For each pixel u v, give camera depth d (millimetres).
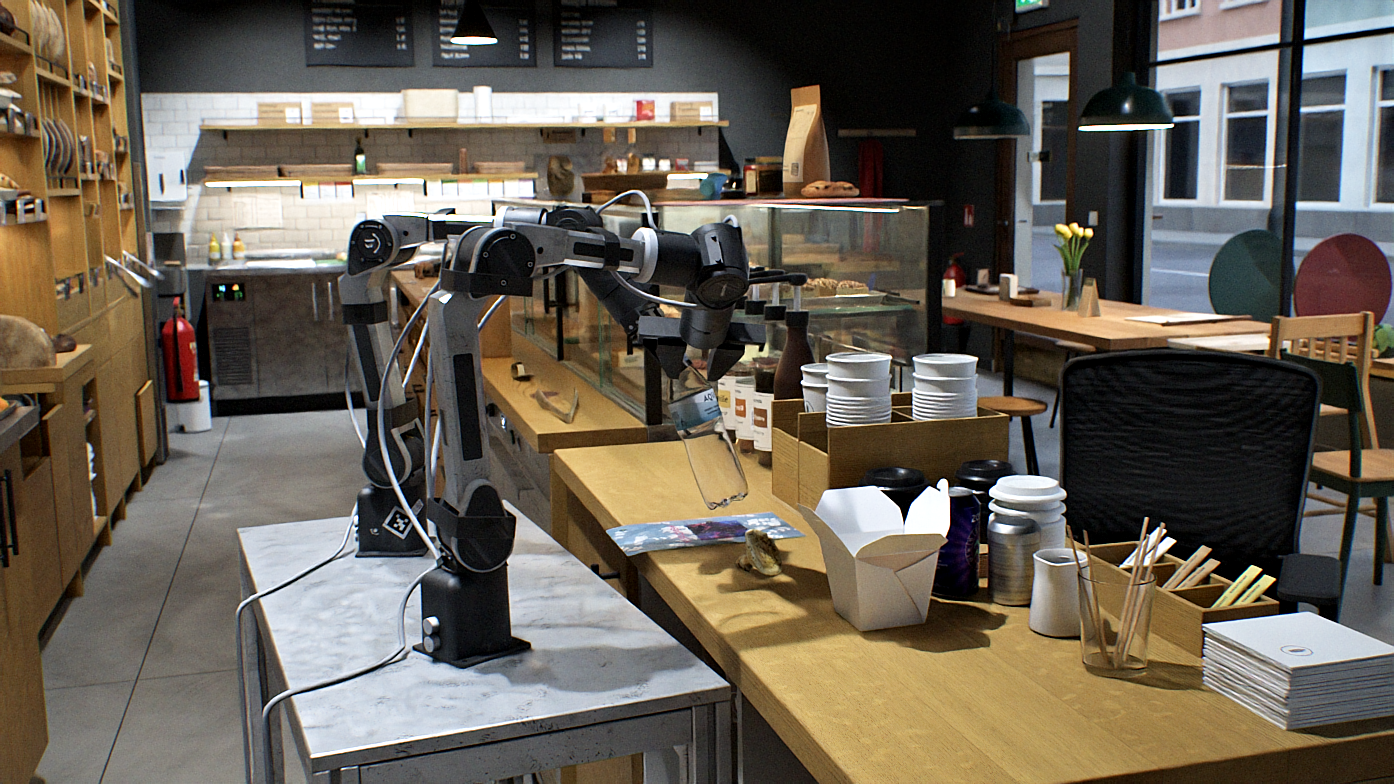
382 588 1647
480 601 1395
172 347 6877
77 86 5228
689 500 2066
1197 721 1205
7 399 4048
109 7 6237
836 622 1490
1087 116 5701
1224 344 5124
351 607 1575
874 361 1840
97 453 5287
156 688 3816
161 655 4084
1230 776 1134
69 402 4672
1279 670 1188
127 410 6015
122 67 6527
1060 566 1410
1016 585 1528
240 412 8359
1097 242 8175
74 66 5459
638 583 2034
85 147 5443
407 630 1491
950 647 1405
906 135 9916
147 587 4782
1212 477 2720
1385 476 4100
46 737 3168
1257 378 2704
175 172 8514
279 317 8255
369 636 1473
